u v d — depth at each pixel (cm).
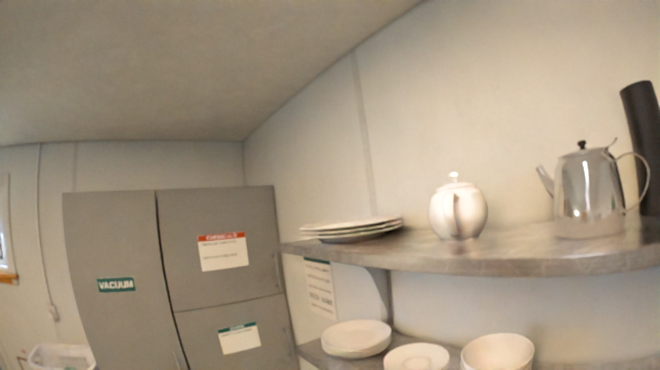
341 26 73.7
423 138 67.4
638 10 17.9
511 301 47.6
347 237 59.7
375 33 78.8
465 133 57.7
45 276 80.8
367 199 84.8
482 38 51.3
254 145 164.2
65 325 82.2
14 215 69.8
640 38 20.3
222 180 171.0
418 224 69.3
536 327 41.6
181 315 99.6
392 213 76.6
